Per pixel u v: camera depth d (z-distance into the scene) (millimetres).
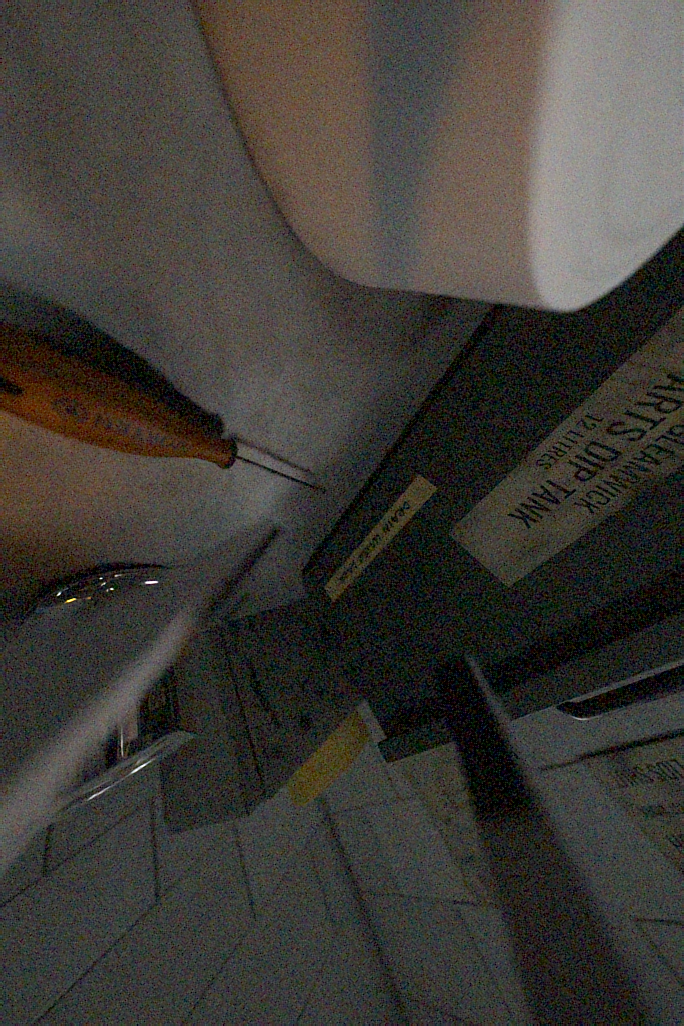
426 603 198
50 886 469
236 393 123
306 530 265
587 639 130
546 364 148
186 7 53
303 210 75
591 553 131
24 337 62
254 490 179
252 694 349
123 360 91
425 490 203
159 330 90
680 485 110
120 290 78
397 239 62
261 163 71
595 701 151
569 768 393
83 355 72
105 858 525
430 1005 528
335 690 428
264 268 94
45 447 95
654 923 321
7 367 60
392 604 222
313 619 533
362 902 679
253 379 123
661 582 113
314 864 694
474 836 483
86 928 457
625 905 340
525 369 156
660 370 115
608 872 354
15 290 67
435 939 529
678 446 110
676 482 111
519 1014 416
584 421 135
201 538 183
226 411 127
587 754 379
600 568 128
